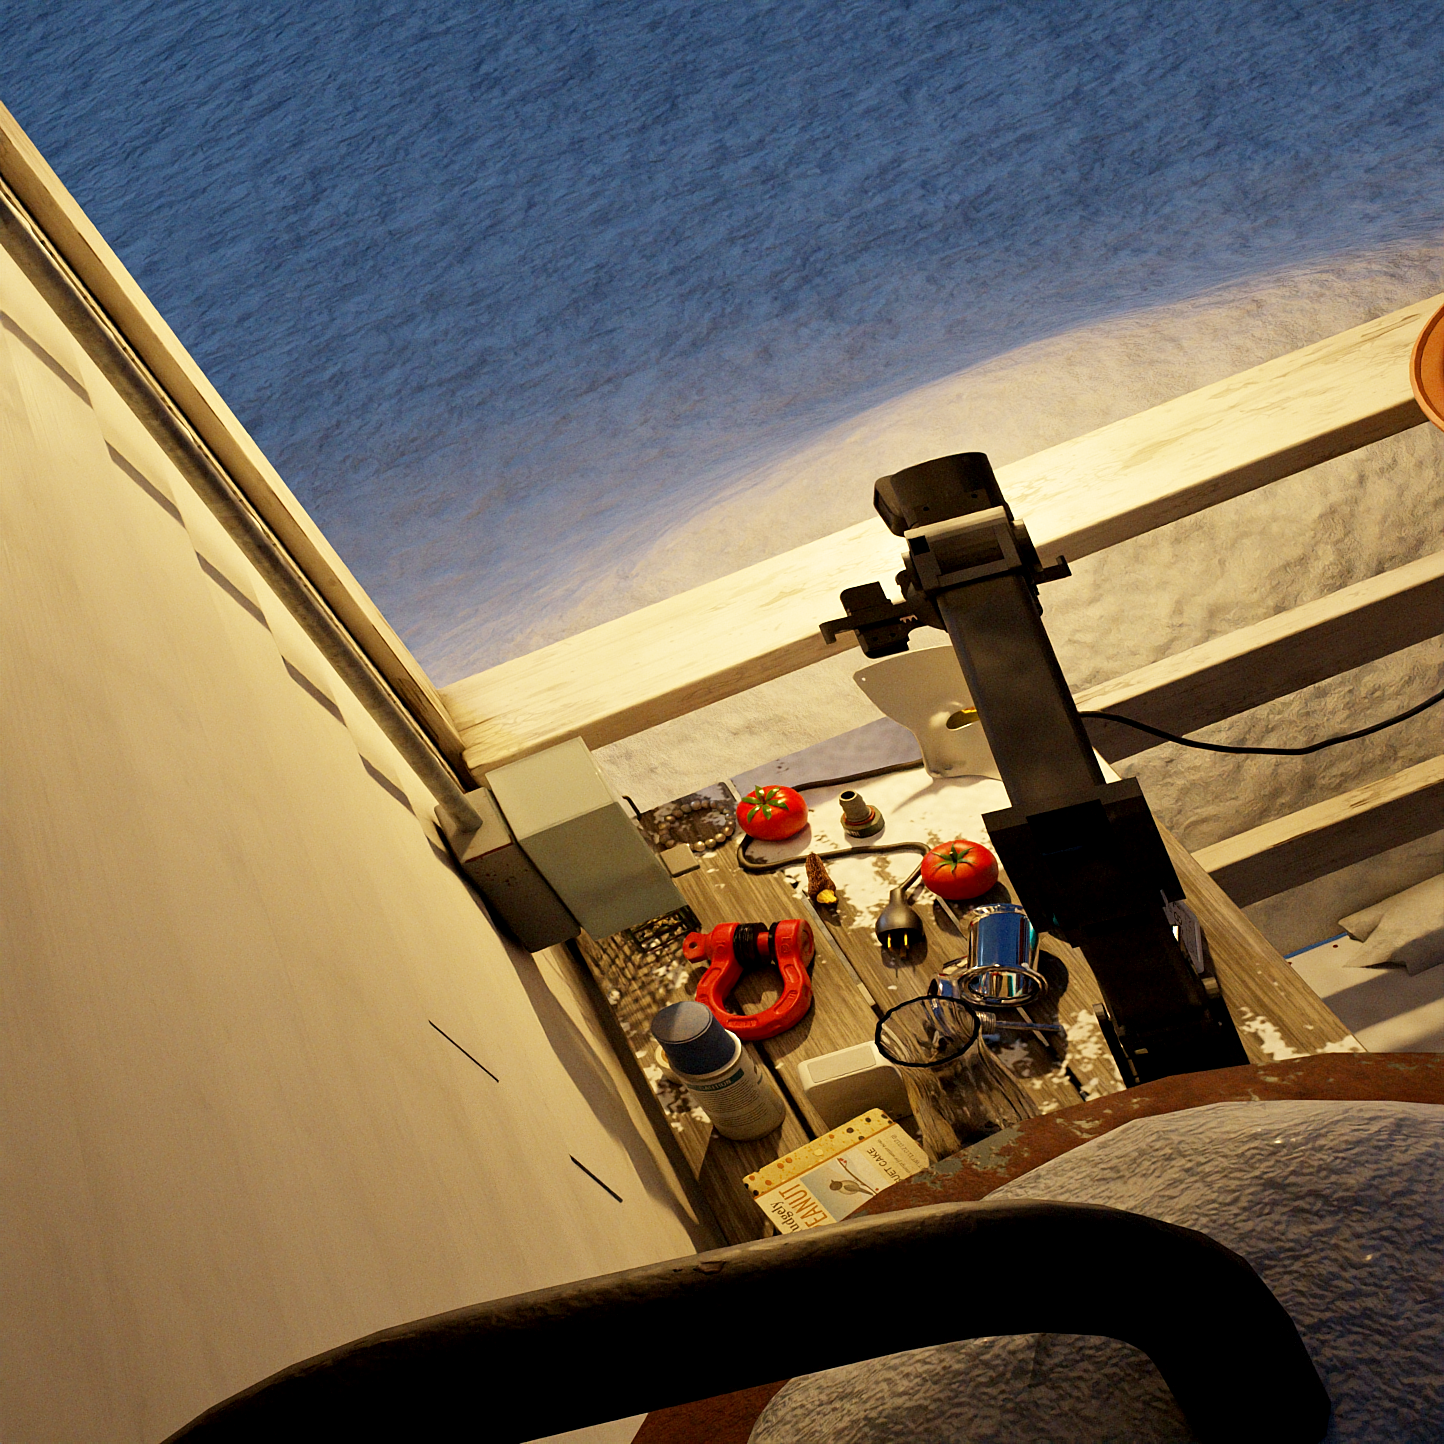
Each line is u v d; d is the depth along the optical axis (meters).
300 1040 0.871
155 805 0.908
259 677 1.343
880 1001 1.836
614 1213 1.388
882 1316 0.232
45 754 0.797
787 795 1.993
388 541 3.363
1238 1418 0.267
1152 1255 0.244
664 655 2.036
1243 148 3.517
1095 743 2.263
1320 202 3.259
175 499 1.480
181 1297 0.601
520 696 2.051
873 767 2.046
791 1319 0.230
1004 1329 0.239
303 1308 0.697
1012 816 1.319
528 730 2.011
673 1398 0.230
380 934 1.188
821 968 1.881
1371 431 2.017
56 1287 0.521
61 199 1.613
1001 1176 0.417
